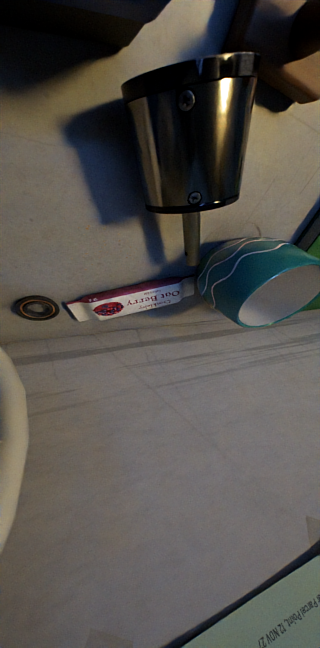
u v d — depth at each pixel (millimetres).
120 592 101
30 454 143
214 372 224
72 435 156
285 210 187
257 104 123
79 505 125
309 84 109
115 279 194
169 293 206
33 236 144
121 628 93
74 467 140
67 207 136
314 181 173
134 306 207
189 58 101
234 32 93
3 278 162
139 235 166
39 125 104
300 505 138
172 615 97
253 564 114
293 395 211
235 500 136
